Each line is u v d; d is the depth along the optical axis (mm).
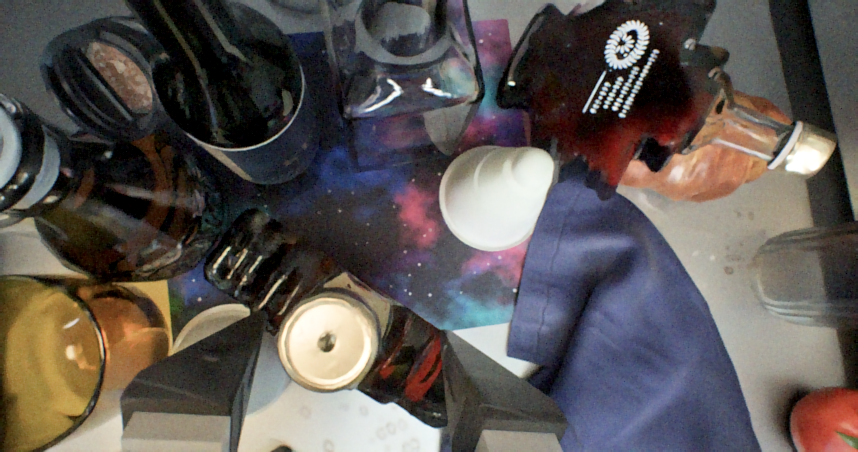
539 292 300
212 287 285
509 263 305
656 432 296
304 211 295
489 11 325
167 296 284
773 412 317
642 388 284
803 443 295
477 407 138
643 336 297
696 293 316
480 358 168
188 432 113
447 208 300
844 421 280
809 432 291
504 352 302
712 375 312
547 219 308
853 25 303
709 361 314
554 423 135
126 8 299
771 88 342
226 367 133
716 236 325
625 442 290
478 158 273
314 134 235
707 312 316
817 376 323
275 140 190
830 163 361
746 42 343
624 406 278
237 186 292
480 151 290
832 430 281
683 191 300
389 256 298
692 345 307
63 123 288
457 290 300
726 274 323
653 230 316
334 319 119
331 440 285
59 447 270
